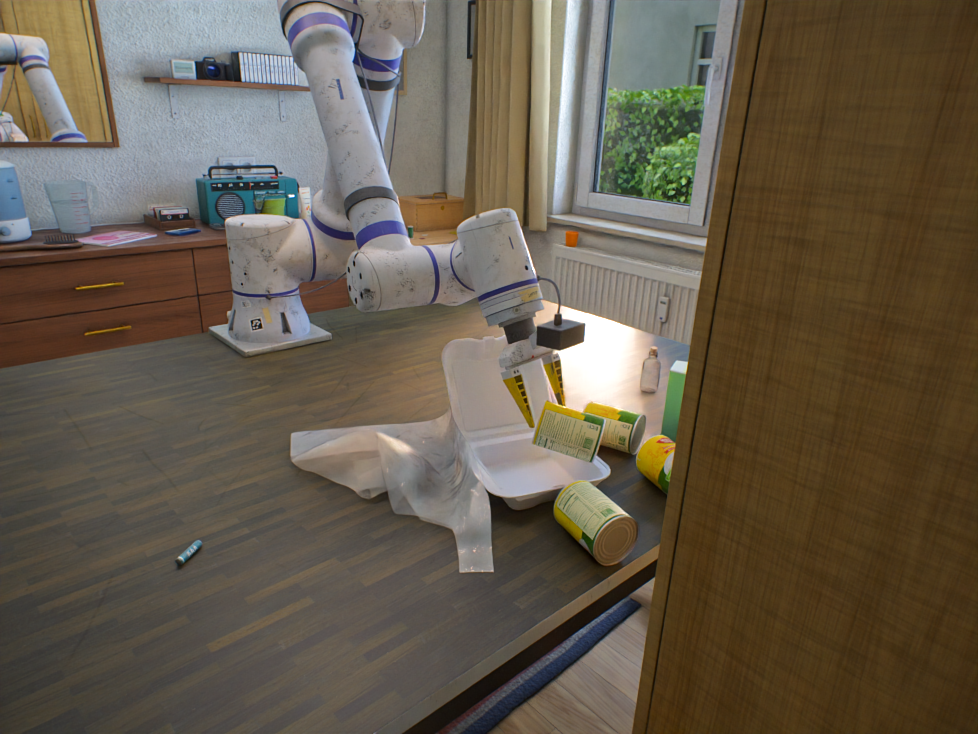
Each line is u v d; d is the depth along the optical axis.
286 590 0.842
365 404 1.367
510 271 1.020
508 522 0.997
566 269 2.898
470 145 3.053
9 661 0.726
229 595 0.830
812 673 0.616
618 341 1.805
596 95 2.832
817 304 0.537
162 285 2.255
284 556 0.904
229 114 2.683
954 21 0.436
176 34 2.478
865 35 0.473
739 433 0.614
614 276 2.717
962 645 0.517
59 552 0.896
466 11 3.127
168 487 1.052
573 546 0.949
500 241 1.019
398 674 0.725
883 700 0.572
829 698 0.609
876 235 0.496
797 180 0.528
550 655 1.693
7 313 1.985
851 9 0.476
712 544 0.664
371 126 1.161
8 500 1.005
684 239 2.551
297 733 0.655
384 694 0.700
